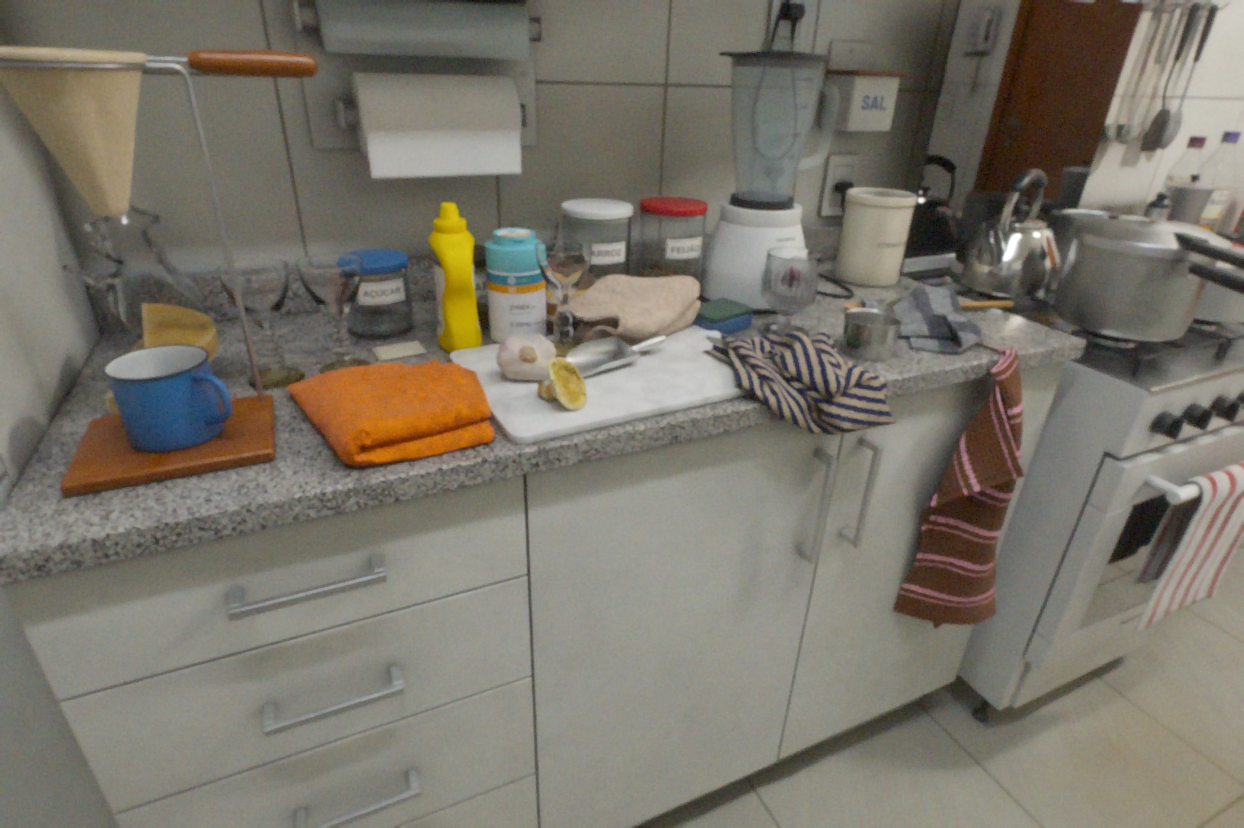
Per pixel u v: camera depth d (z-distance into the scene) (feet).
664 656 3.180
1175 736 4.756
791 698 3.821
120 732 2.168
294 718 2.310
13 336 2.216
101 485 1.991
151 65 1.905
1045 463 3.948
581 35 3.522
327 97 3.147
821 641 3.704
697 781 3.768
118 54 1.698
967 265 4.417
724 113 4.046
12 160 2.471
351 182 3.357
